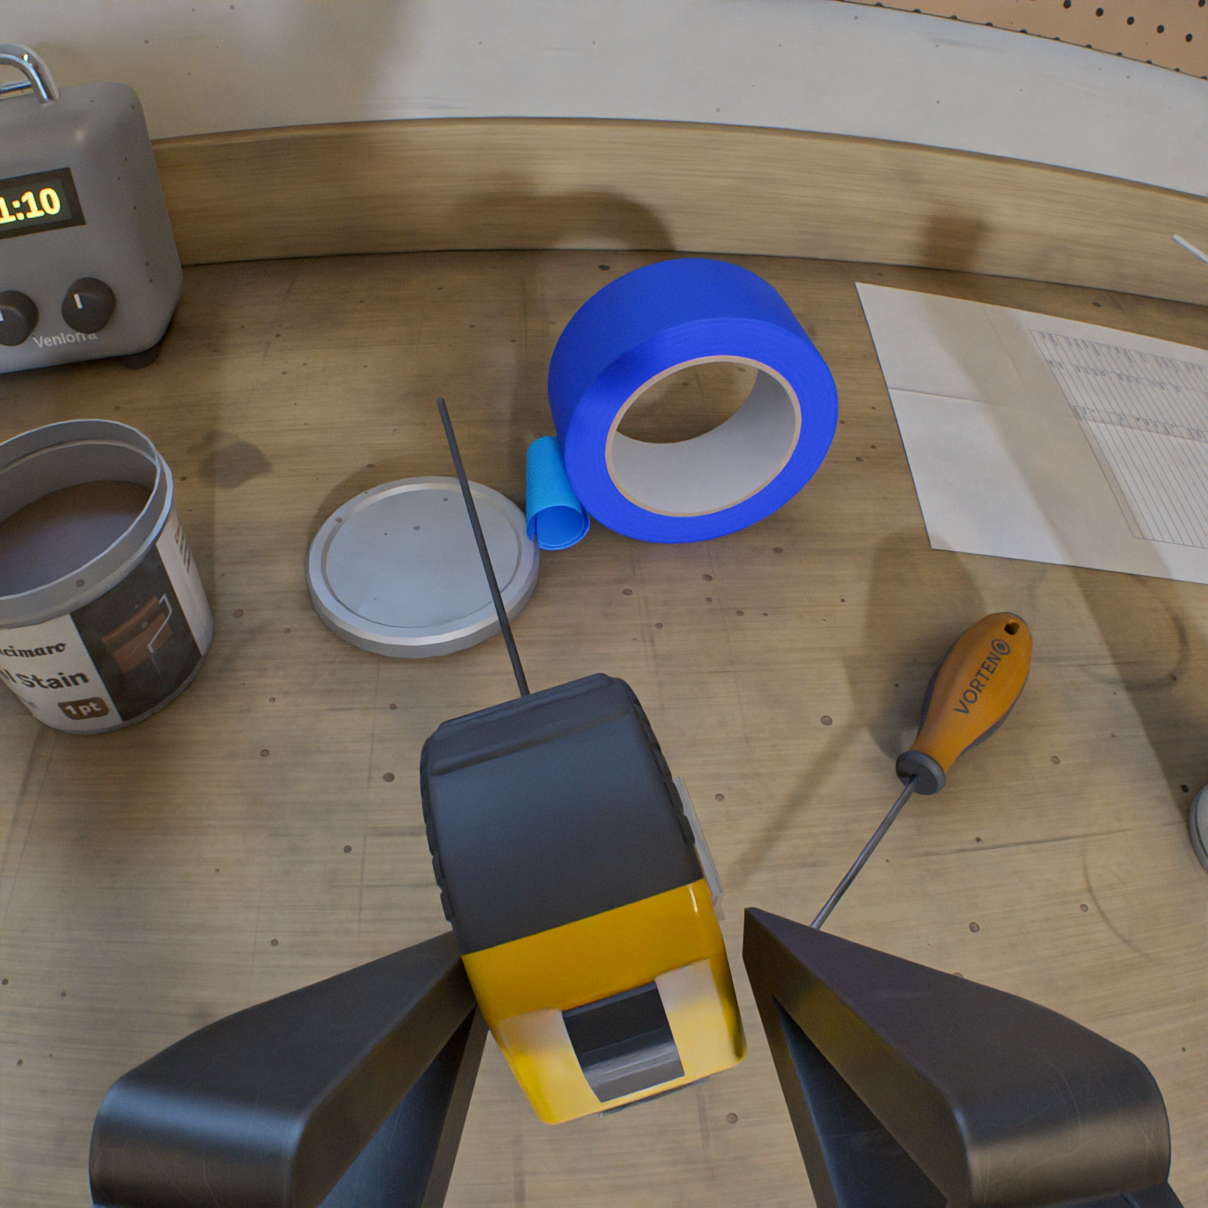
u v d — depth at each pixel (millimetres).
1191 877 290
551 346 483
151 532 272
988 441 453
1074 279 595
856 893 284
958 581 382
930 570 385
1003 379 497
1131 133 521
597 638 349
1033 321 552
